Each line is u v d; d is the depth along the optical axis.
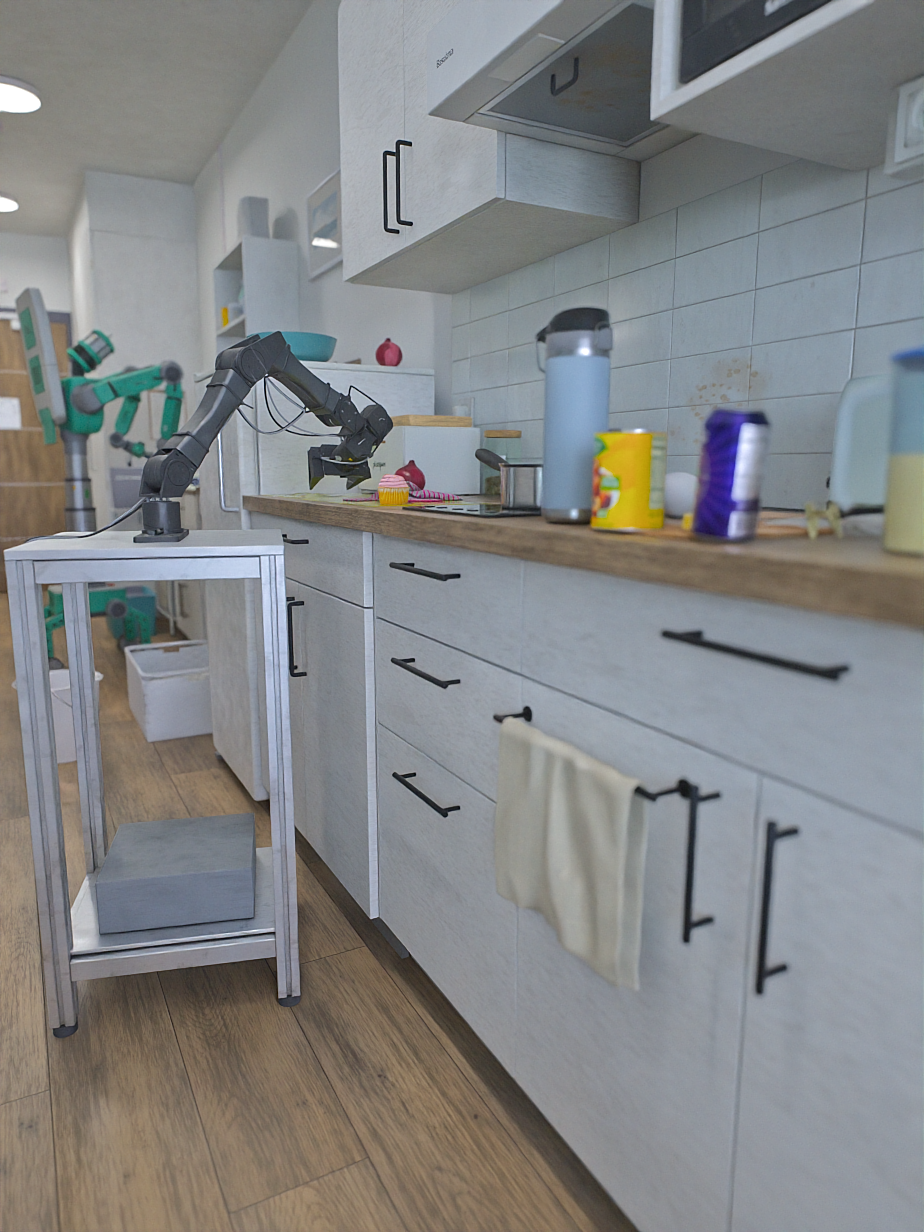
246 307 3.446
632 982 0.885
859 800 0.658
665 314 1.611
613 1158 0.998
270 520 2.023
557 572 1.000
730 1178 0.825
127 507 5.128
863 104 1.005
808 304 1.326
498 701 1.152
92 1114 1.272
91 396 3.647
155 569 1.341
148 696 2.973
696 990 0.844
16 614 1.305
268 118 3.713
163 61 3.575
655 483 0.872
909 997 0.633
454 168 1.636
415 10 1.723
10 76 3.714
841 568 0.609
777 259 1.371
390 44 1.838
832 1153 0.710
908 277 1.178
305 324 3.502
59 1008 1.437
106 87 3.820
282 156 3.585
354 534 1.531
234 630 2.386
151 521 1.477
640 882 0.854
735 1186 0.818
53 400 3.684
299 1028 1.467
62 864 1.403
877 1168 0.671
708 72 0.993
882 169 1.199
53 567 1.307
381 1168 1.174
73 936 1.483
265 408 2.181
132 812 2.386
